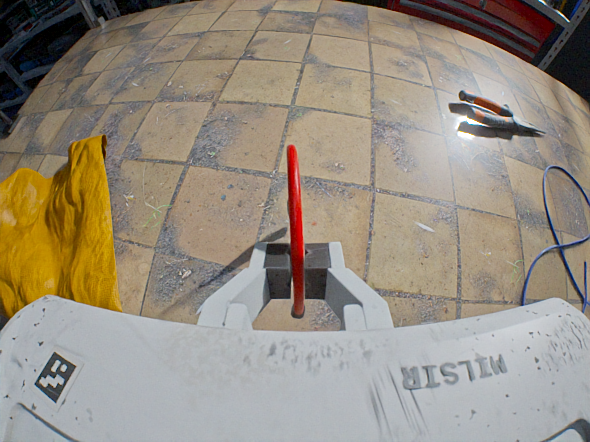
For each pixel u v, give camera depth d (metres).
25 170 0.243
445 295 0.230
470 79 0.372
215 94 0.337
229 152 0.295
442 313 0.223
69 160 0.262
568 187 0.285
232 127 0.310
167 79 0.359
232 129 0.309
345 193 0.274
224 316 0.067
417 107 0.330
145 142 0.306
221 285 0.237
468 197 0.274
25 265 0.198
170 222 0.261
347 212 0.265
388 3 0.573
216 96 0.335
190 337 0.053
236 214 0.265
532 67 0.439
